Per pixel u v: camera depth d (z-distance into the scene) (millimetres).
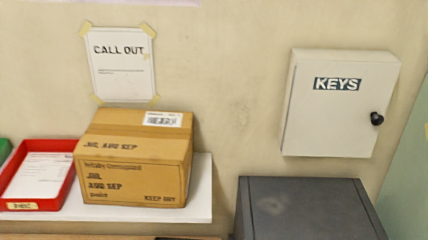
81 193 944
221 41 954
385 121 1098
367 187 1248
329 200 1115
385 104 969
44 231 1358
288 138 1028
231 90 1035
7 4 897
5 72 998
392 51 973
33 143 1111
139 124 979
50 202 918
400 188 1124
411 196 1063
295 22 928
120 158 872
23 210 930
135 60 976
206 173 1078
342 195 1134
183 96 1045
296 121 997
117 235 1365
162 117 1011
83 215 934
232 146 1146
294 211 1074
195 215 946
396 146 1151
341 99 959
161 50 967
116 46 955
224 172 1205
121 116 1008
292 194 1130
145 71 994
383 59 923
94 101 1051
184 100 1052
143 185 919
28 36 942
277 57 980
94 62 978
